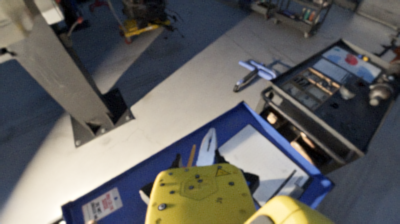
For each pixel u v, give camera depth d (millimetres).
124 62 2419
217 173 169
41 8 806
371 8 3531
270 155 591
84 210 479
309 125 737
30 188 1260
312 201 487
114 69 2314
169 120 1721
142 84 2090
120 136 1603
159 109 1818
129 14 2408
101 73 2264
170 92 1986
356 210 1120
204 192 142
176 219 114
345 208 1137
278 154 592
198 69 2265
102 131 1617
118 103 1861
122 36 2973
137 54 2550
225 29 3053
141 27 2385
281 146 616
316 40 2805
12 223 1076
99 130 1627
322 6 2323
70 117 1740
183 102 1879
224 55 2479
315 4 2556
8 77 2311
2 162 1402
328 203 1172
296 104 704
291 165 564
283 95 746
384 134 1539
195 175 169
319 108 719
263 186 522
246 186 147
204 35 2904
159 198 140
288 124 1041
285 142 595
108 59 2488
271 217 57
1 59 819
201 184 152
